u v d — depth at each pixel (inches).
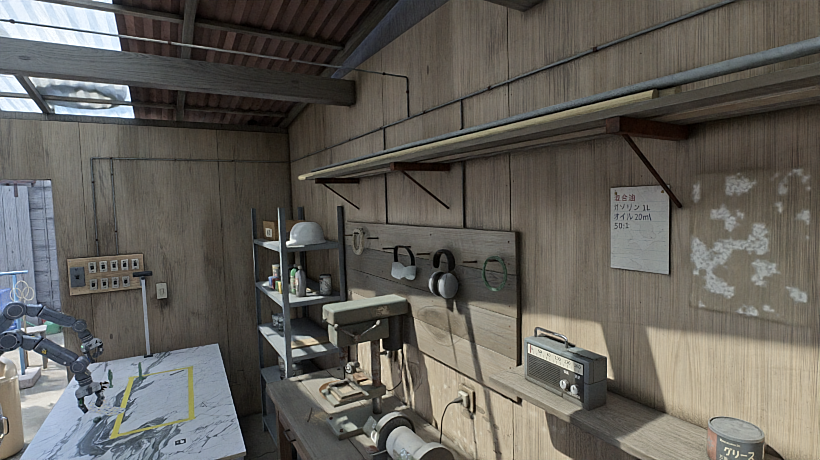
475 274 61.90
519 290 55.18
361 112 94.49
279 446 95.00
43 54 68.03
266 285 123.82
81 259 117.20
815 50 23.79
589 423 38.29
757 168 32.51
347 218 104.83
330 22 86.27
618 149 42.46
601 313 45.16
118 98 115.86
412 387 81.58
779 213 31.48
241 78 84.02
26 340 77.49
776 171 31.48
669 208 38.48
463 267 64.28
